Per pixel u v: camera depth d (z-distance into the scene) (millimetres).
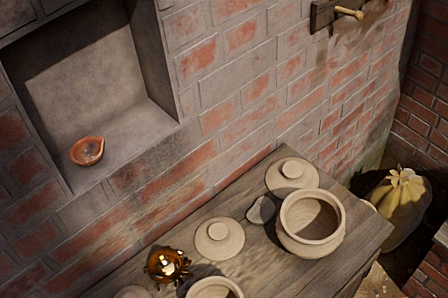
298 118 1228
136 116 902
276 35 929
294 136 1270
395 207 1720
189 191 1038
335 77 1246
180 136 896
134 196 902
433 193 1965
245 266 981
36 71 701
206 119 925
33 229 733
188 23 728
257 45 903
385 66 1487
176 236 1049
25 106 723
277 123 1154
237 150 1088
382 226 1019
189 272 965
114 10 747
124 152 833
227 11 777
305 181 1111
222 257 994
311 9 954
